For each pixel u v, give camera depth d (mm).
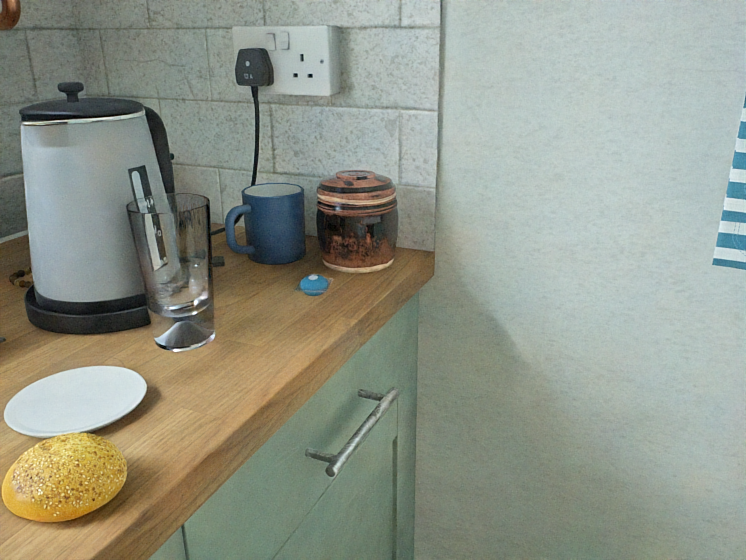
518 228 858
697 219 766
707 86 716
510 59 790
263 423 550
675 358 832
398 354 898
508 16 774
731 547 889
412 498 1070
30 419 516
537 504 993
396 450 956
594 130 779
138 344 650
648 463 897
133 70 1011
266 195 898
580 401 906
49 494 406
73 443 434
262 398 555
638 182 779
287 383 579
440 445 1029
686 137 742
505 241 871
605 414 898
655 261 802
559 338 887
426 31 810
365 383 802
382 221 812
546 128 800
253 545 605
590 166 795
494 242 878
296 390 596
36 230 660
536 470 973
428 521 1093
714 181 745
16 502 408
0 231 963
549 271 861
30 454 428
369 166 904
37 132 610
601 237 818
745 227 710
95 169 637
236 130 972
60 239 649
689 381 835
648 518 925
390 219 821
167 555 488
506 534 1036
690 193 760
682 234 779
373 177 820
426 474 1060
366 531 907
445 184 878
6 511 427
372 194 796
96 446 436
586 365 884
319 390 686
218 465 498
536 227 848
